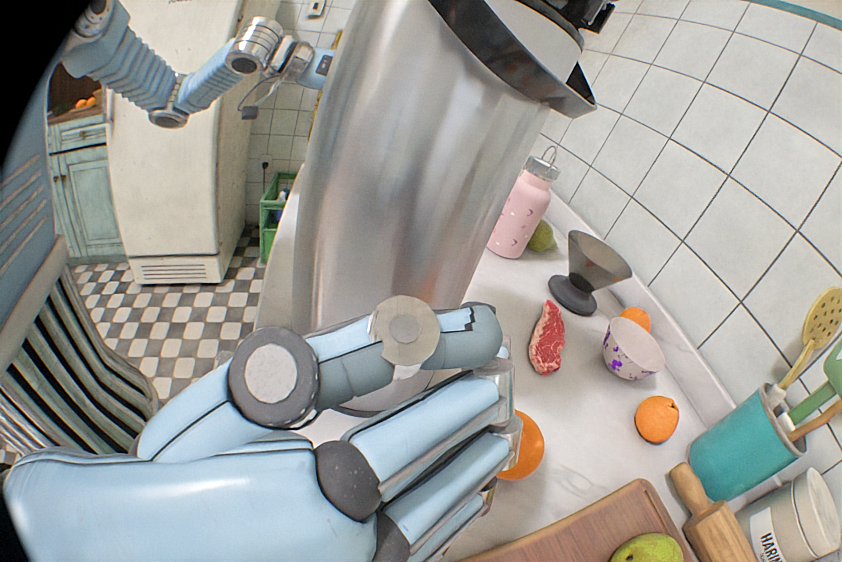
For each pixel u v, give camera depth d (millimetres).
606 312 540
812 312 246
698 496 269
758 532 244
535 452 226
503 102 109
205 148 669
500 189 152
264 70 236
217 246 984
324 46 957
